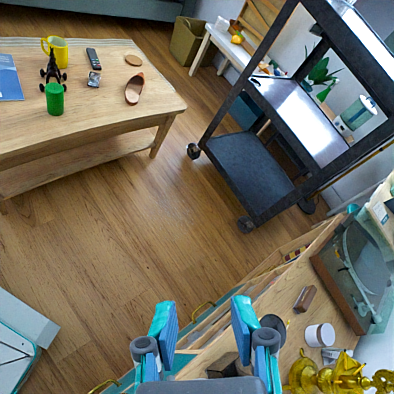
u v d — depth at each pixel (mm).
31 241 1058
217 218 1541
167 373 605
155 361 117
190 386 54
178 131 1680
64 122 842
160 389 54
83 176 1271
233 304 156
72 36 1621
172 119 1210
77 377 957
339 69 1562
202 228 1468
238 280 1448
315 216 2009
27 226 1071
